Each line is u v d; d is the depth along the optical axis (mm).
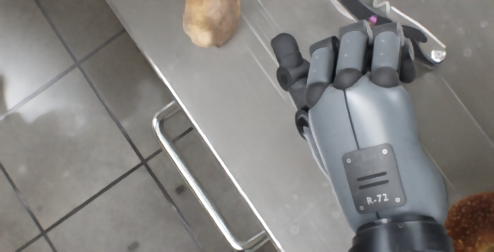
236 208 1618
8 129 1684
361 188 638
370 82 637
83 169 1658
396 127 630
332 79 666
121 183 1647
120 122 1662
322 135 650
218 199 1624
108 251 1633
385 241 613
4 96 1693
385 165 631
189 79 813
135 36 824
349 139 640
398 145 630
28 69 1695
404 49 684
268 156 796
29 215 1658
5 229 1659
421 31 784
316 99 654
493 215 739
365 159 635
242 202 1618
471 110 782
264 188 793
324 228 782
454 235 745
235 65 810
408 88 790
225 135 803
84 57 1686
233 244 883
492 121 779
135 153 1651
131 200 1641
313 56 684
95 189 1651
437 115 785
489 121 779
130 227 1634
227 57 812
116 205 1642
